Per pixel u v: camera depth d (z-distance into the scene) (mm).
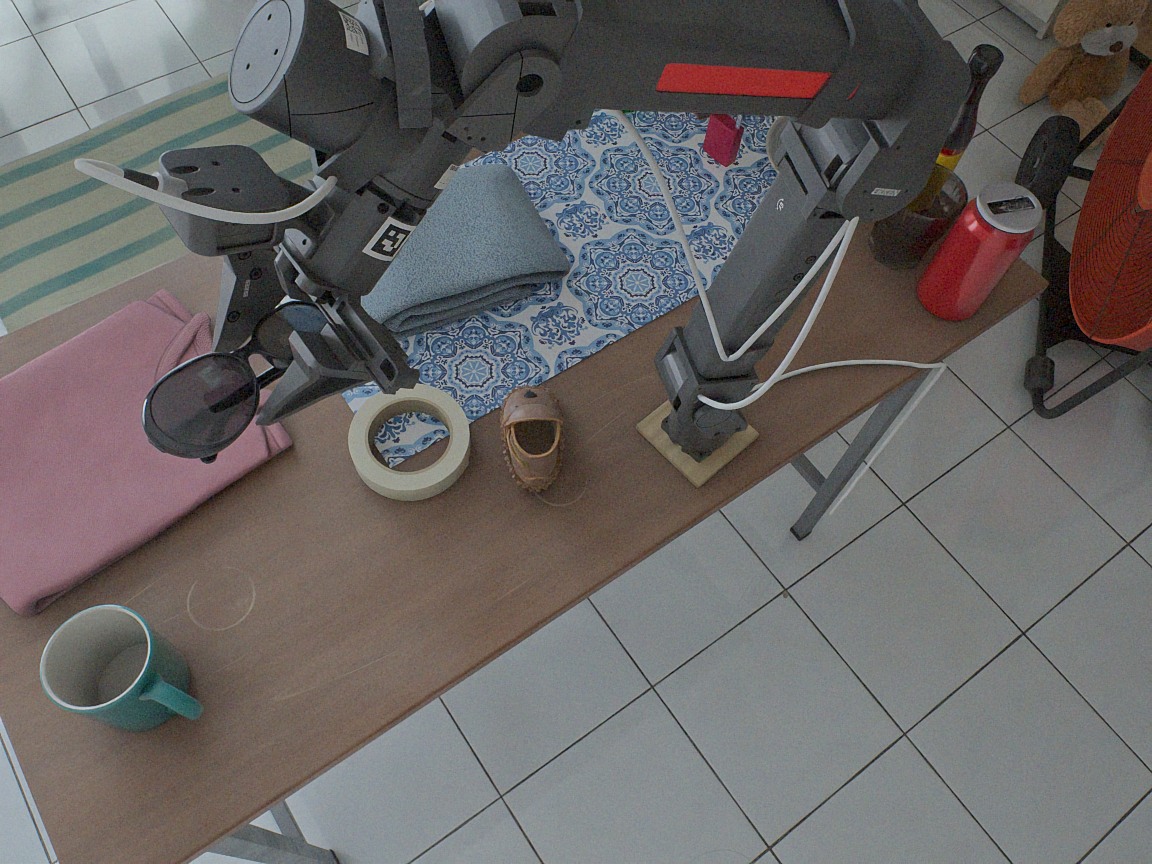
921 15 484
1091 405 1804
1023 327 1890
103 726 719
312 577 788
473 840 1360
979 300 929
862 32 456
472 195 943
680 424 826
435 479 812
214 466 820
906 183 541
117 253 1849
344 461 844
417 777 1399
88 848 676
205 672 744
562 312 939
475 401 881
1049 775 1452
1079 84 2174
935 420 1767
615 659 1505
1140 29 2225
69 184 1930
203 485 809
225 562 790
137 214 1902
